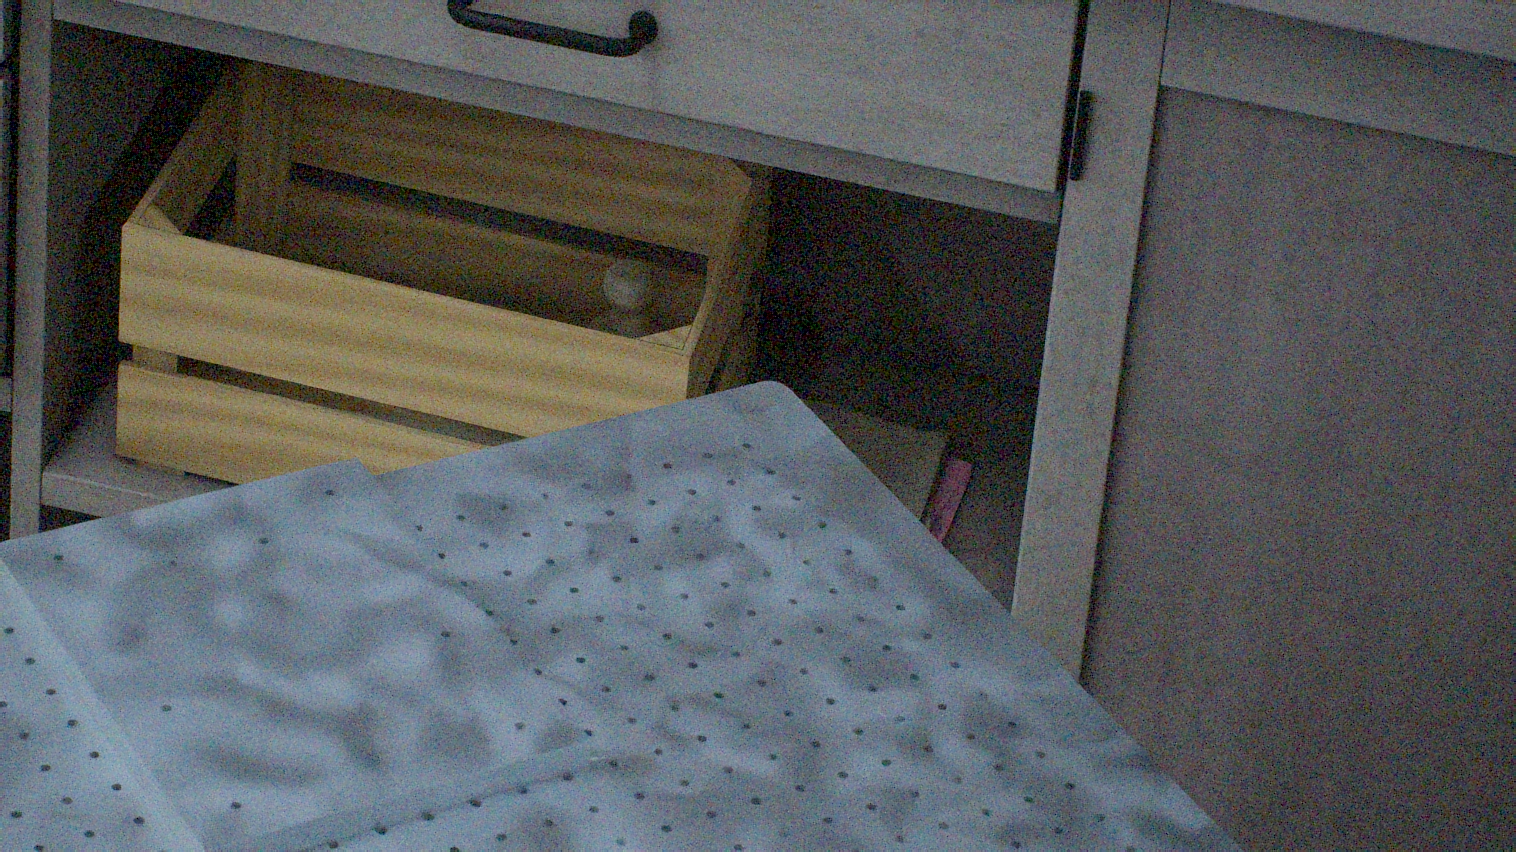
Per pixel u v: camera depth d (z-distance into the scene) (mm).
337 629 2101
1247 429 2800
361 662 2081
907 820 2053
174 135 3226
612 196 3156
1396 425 2781
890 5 2724
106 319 3104
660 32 2758
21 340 2948
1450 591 2819
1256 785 2898
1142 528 2840
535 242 3184
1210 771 2900
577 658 2131
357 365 2937
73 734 2032
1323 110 2700
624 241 3246
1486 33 2633
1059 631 2872
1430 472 2789
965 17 2718
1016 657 2175
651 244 3243
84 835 1973
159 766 1996
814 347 3243
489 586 2172
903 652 2167
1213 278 2764
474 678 2081
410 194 3262
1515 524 2793
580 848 2006
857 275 3224
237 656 2073
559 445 2286
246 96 3156
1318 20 2649
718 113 2772
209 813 1972
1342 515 2812
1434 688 2848
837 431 3113
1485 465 2781
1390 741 2868
